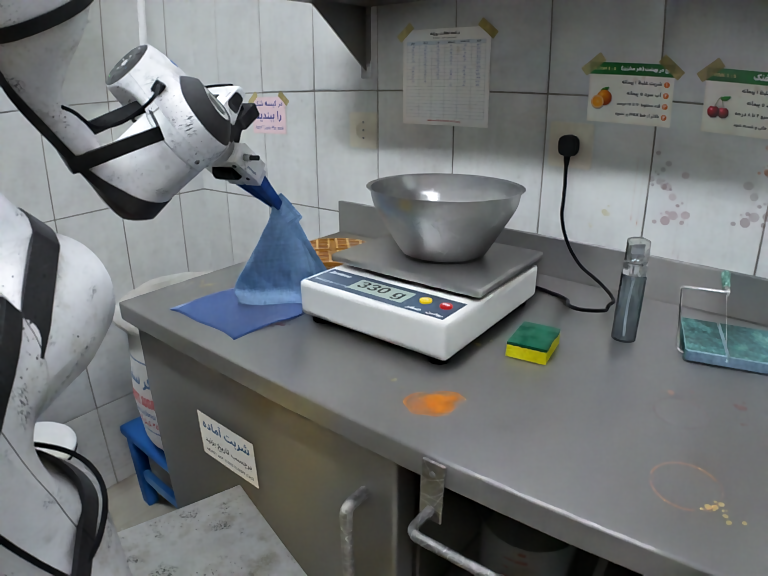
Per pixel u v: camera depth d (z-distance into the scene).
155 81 0.565
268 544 0.563
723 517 0.429
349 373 0.694
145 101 0.575
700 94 0.786
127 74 0.574
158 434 1.331
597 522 0.439
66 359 0.300
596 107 0.899
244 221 1.626
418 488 0.666
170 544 0.556
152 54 0.587
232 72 1.471
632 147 0.883
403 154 1.191
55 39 0.421
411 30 1.082
